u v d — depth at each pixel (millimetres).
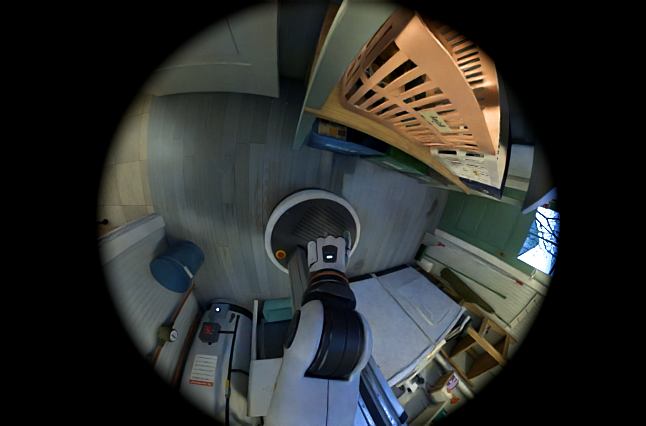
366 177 853
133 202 341
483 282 847
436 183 832
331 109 222
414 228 1306
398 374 373
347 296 126
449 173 447
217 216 620
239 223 684
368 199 929
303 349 62
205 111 389
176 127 351
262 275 874
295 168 682
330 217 580
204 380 252
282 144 608
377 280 1157
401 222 1173
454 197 1296
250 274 836
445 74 61
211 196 570
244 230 710
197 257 581
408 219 1199
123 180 262
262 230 751
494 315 608
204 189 541
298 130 349
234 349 538
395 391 349
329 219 584
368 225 1028
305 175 716
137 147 261
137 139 244
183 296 588
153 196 409
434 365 684
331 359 60
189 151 435
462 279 1103
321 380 54
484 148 148
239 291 859
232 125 478
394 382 336
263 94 450
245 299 909
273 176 658
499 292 643
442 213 1468
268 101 489
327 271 154
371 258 1217
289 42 238
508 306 500
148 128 262
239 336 650
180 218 528
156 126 286
